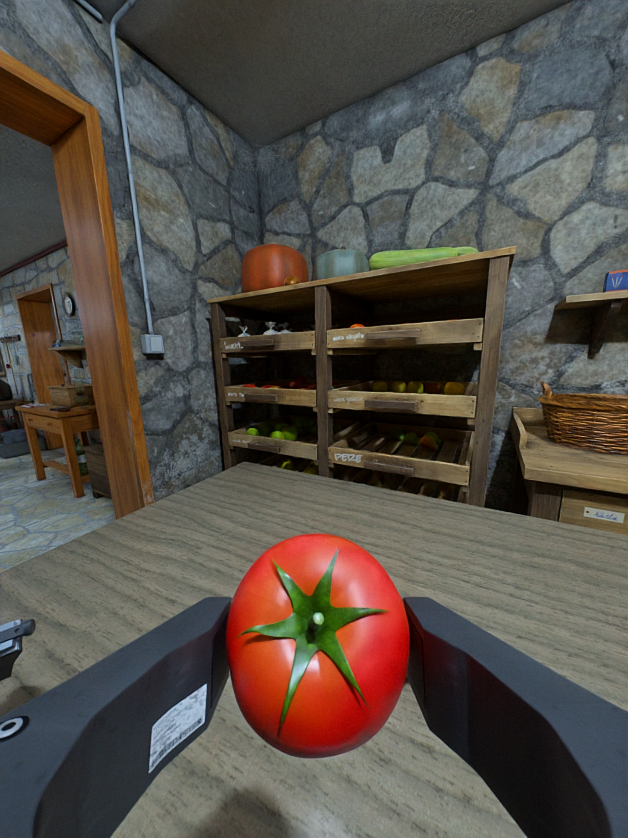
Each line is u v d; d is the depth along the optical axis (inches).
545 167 43.17
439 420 55.73
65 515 90.33
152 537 26.09
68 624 17.56
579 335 44.77
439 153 49.17
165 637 3.15
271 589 3.53
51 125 39.66
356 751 11.58
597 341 41.74
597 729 2.04
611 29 37.63
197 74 47.65
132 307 45.91
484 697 2.66
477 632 3.21
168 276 50.46
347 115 55.00
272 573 3.68
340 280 39.70
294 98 52.59
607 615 17.23
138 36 41.78
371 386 58.94
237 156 61.44
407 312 54.96
